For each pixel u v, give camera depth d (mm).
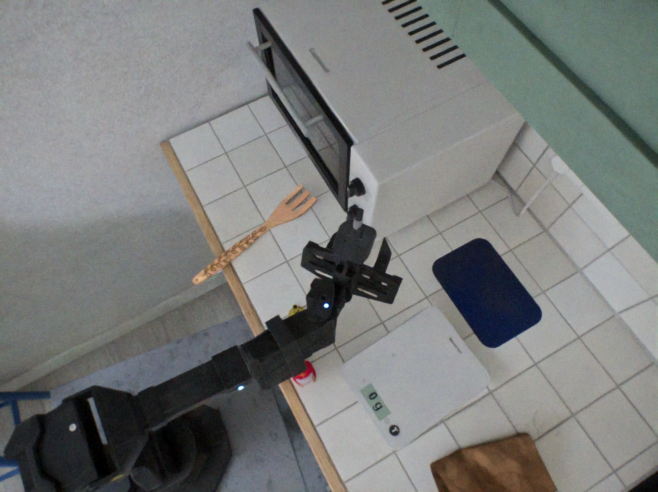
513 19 332
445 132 718
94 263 1317
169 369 953
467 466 751
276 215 948
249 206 968
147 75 889
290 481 864
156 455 760
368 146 713
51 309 1404
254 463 878
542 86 331
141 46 833
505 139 792
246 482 866
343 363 836
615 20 268
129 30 797
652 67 261
